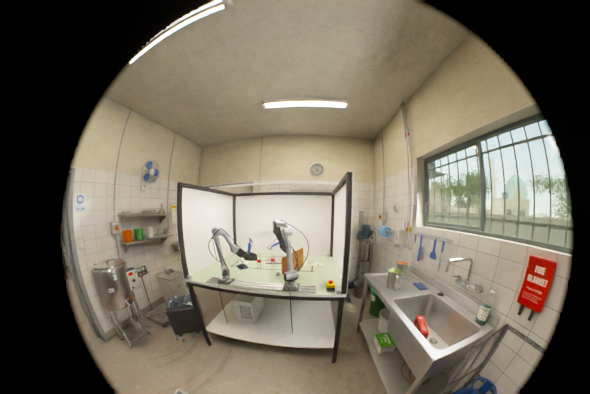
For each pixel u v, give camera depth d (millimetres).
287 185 2852
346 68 1027
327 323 1663
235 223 2147
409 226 1737
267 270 1581
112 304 611
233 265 1647
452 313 809
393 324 990
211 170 2752
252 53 757
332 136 2725
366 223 2987
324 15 412
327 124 2290
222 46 570
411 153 1560
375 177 2823
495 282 562
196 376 812
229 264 1667
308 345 1301
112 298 625
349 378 1065
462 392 376
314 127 2407
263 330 1465
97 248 651
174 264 2159
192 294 1157
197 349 1144
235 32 464
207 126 1909
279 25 491
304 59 921
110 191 803
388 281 1279
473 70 358
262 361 1227
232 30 433
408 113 1426
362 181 2870
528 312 267
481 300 649
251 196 2107
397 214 2039
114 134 616
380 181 2591
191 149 2330
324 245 2214
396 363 1010
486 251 669
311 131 2560
